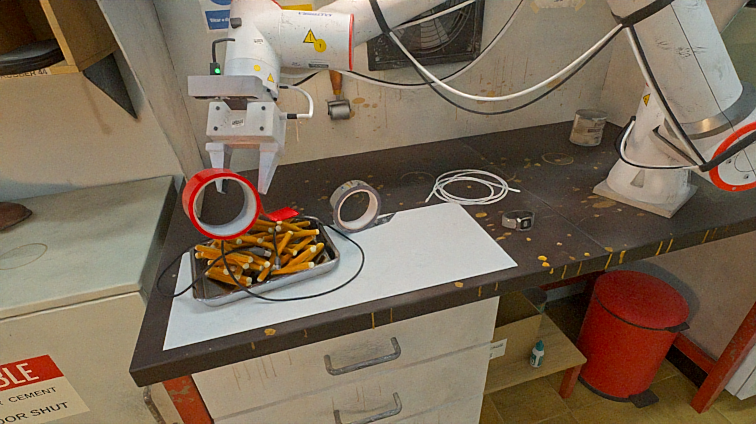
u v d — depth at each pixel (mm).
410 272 665
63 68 648
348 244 740
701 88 560
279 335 567
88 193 972
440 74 1062
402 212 829
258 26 562
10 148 931
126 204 916
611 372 1361
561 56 1137
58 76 887
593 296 1369
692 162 624
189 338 563
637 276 1354
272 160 558
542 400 1433
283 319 586
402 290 628
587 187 890
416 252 711
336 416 749
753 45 1087
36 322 664
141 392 808
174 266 710
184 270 695
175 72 884
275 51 576
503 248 713
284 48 573
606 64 1194
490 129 1195
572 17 1086
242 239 661
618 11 539
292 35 564
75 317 680
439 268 670
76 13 690
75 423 800
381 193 908
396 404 769
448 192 898
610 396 1410
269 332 568
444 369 795
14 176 963
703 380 1422
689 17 511
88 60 701
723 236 764
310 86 982
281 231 721
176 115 817
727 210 786
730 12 870
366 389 755
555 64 1145
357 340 677
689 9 507
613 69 1184
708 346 1359
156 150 1025
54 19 613
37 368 709
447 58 1029
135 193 961
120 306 694
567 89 1200
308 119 1023
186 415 652
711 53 536
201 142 976
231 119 555
